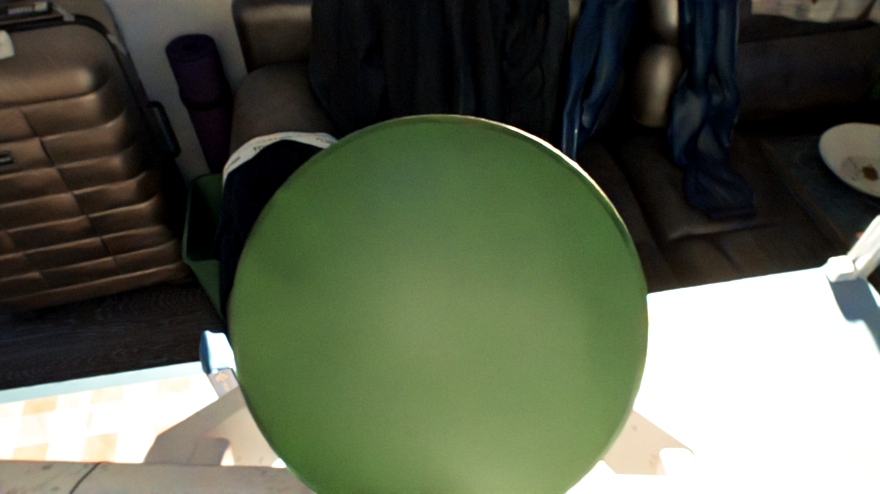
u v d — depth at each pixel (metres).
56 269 1.530
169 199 1.527
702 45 1.235
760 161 1.414
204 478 0.097
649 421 0.122
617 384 0.081
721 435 0.586
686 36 1.252
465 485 0.082
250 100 1.291
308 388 0.082
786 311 0.668
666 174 1.394
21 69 1.167
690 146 1.388
